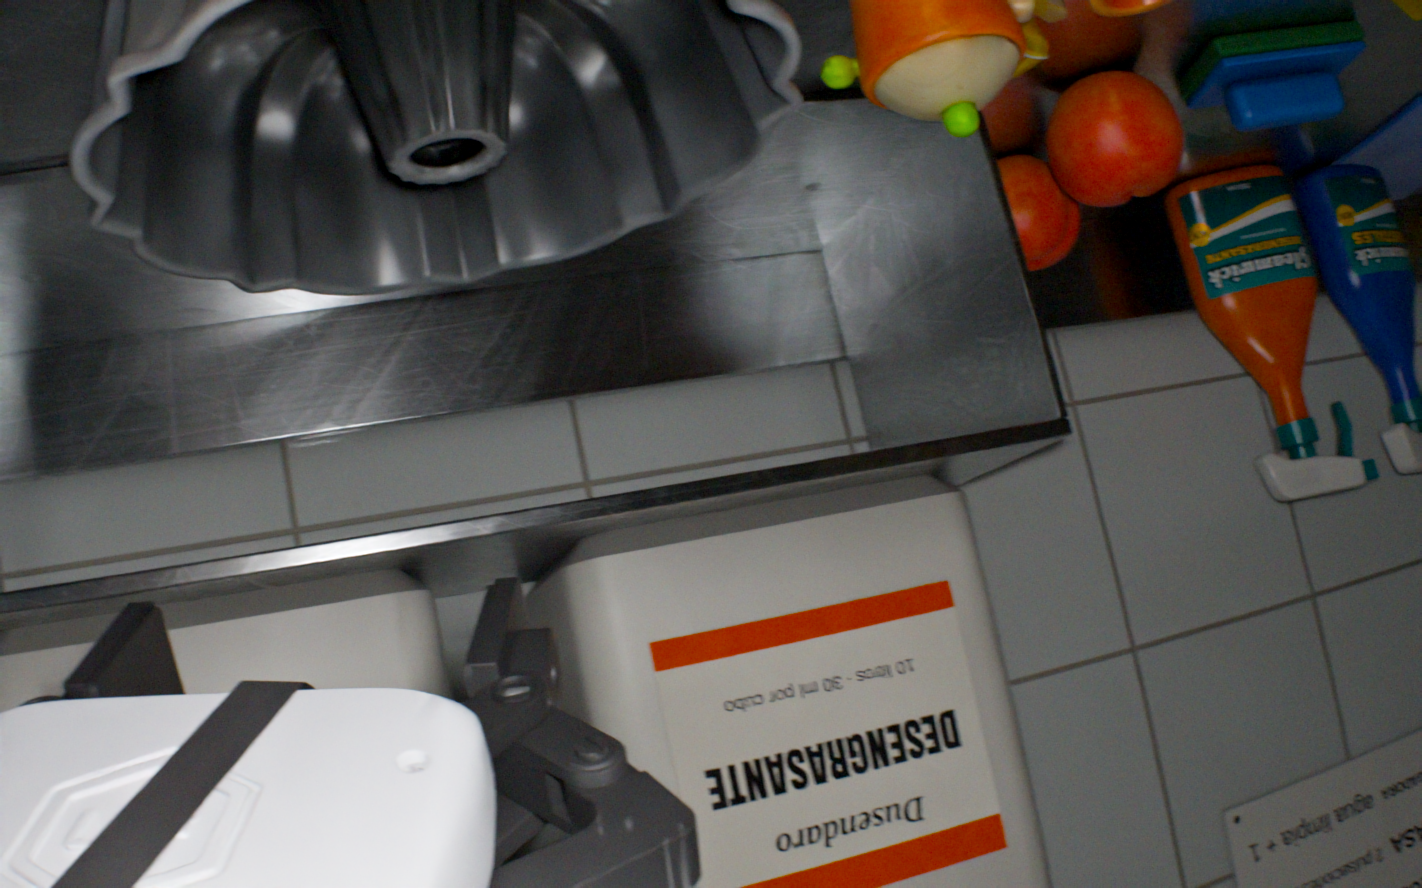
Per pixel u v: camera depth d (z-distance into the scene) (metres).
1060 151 0.707
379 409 0.815
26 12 0.430
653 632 0.615
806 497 0.667
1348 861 0.939
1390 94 0.830
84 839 0.168
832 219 0.863
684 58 0.514
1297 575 0.993
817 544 0.648
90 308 0.719
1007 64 0.501
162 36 0.337
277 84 0.514
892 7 0.494
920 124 0.726
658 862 0.196
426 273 0.548
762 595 0.634
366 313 0.828
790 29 0.400
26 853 0.165
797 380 0.915
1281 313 0.919
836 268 0.904
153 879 0.159
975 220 0.711
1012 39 0.495
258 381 0.798
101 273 0.673
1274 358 0.917
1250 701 0.952
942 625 0.655
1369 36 0.718
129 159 0.432
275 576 0.553
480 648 0.241
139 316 0.752
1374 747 0.975
